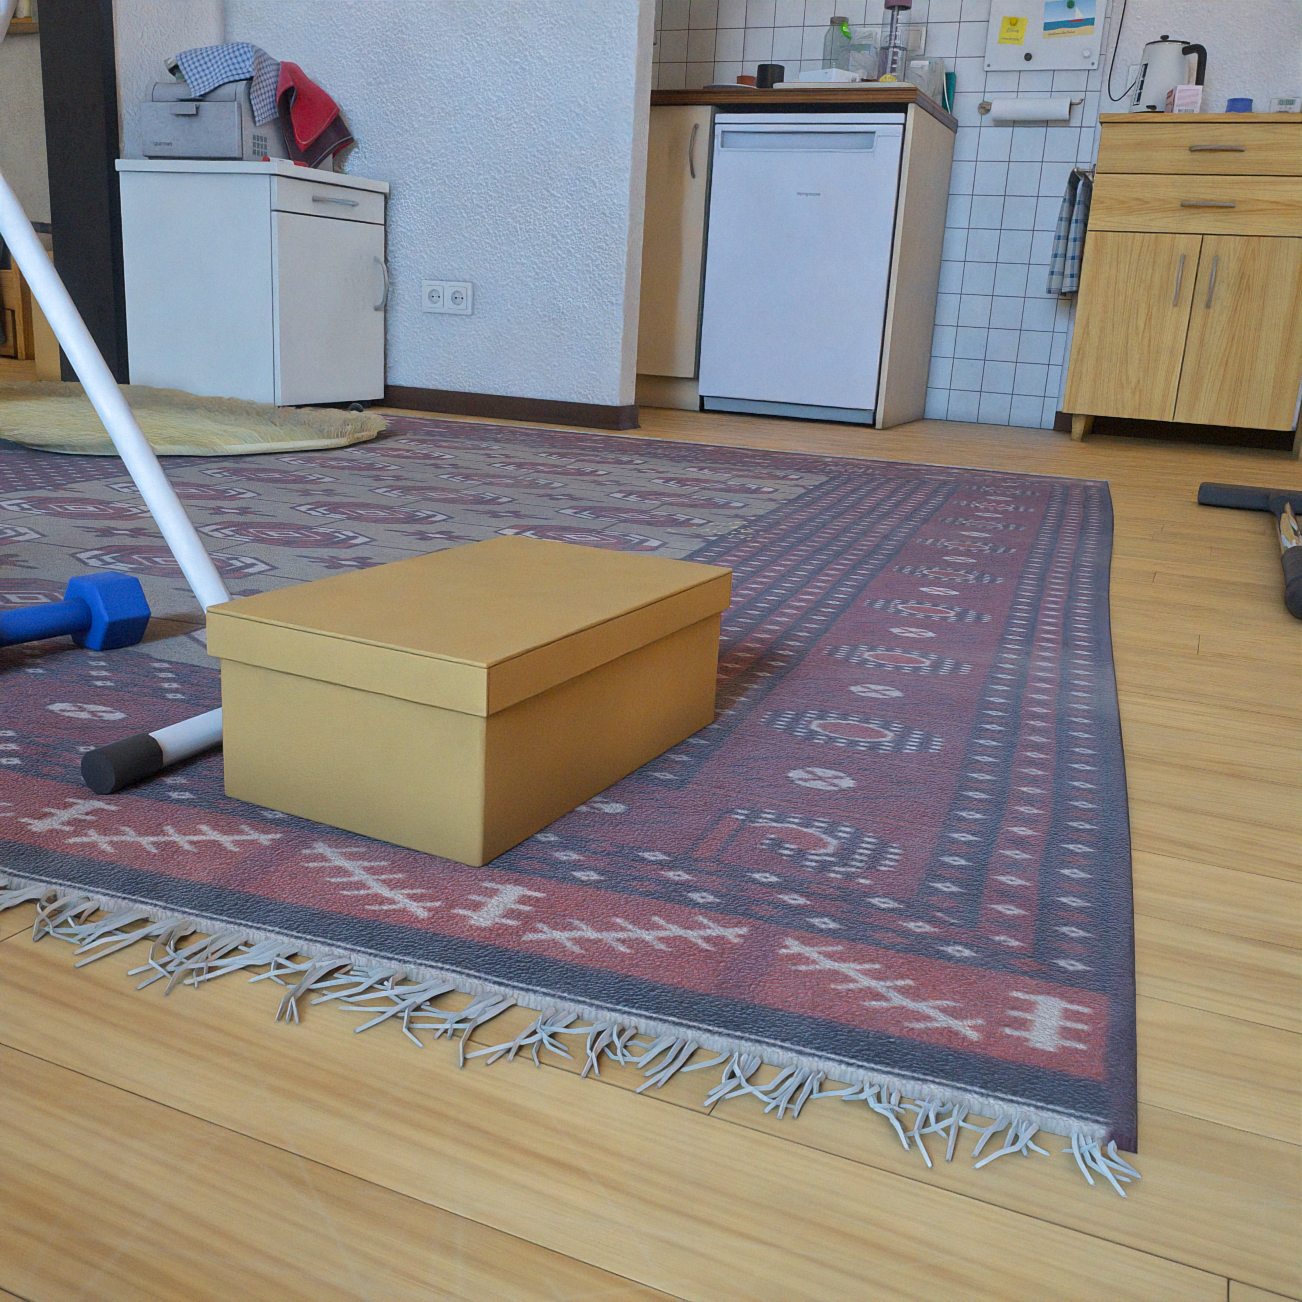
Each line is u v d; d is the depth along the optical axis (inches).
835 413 148.93
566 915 26.01
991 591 60.23
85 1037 21.33
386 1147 19.04
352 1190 18.09
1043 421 160.59
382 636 27.99
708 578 36.08
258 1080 20.45
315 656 28.46
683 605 34.82
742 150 144.99
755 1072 21.46
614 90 120.66
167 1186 17.95
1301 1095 21.72
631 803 32.06
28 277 35.79
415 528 67.45
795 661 46.05
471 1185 18.33
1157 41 139.67
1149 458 131.25
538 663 28.29
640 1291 16.55
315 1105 19.91
